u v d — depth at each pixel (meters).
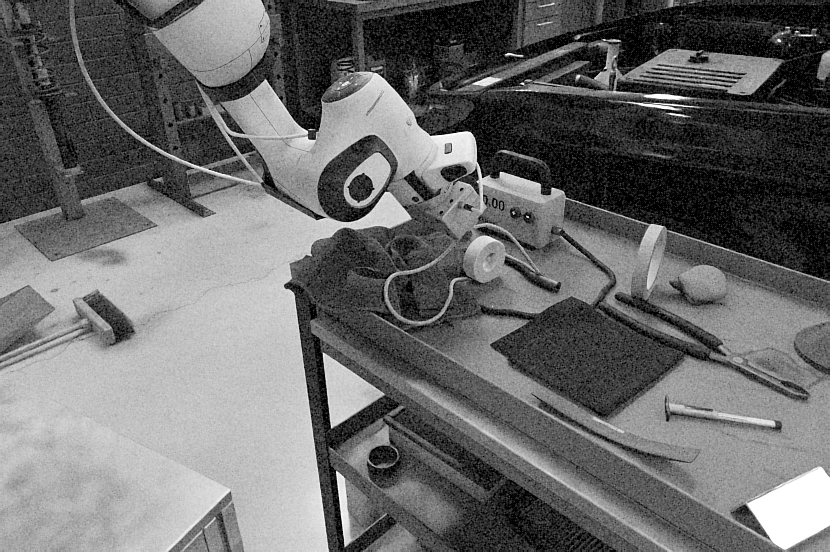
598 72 2.719
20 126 3.195
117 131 3.531
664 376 0.805
